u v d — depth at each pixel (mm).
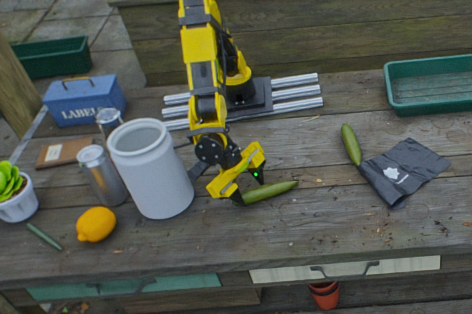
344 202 1366
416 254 1269
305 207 1362
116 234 1335
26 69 3317
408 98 1657
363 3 2757
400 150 1488
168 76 2995
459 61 1715
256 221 1338
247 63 2963
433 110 1583
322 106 1657
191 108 1223
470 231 1275
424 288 1816
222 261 1256
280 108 1632
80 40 3408
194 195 1416
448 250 1265
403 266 1347
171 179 1300
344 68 3017
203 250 1283
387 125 1573
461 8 2803
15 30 3876
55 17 3984
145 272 1264
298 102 1643
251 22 2798
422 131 1544
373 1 2752
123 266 1263
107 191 1360
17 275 1263
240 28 2818
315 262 1271
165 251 1288
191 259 1266
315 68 3007
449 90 1669
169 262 1263
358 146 1476
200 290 1377
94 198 1431
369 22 2831
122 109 1687
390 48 2943
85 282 1279
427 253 1268
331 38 2883
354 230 1298
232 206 1379
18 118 1725
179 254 1278
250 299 1777
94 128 1648
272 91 1730
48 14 4027
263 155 1512
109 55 3545
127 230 1343
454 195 1360
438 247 1255
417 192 1375
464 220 1300
